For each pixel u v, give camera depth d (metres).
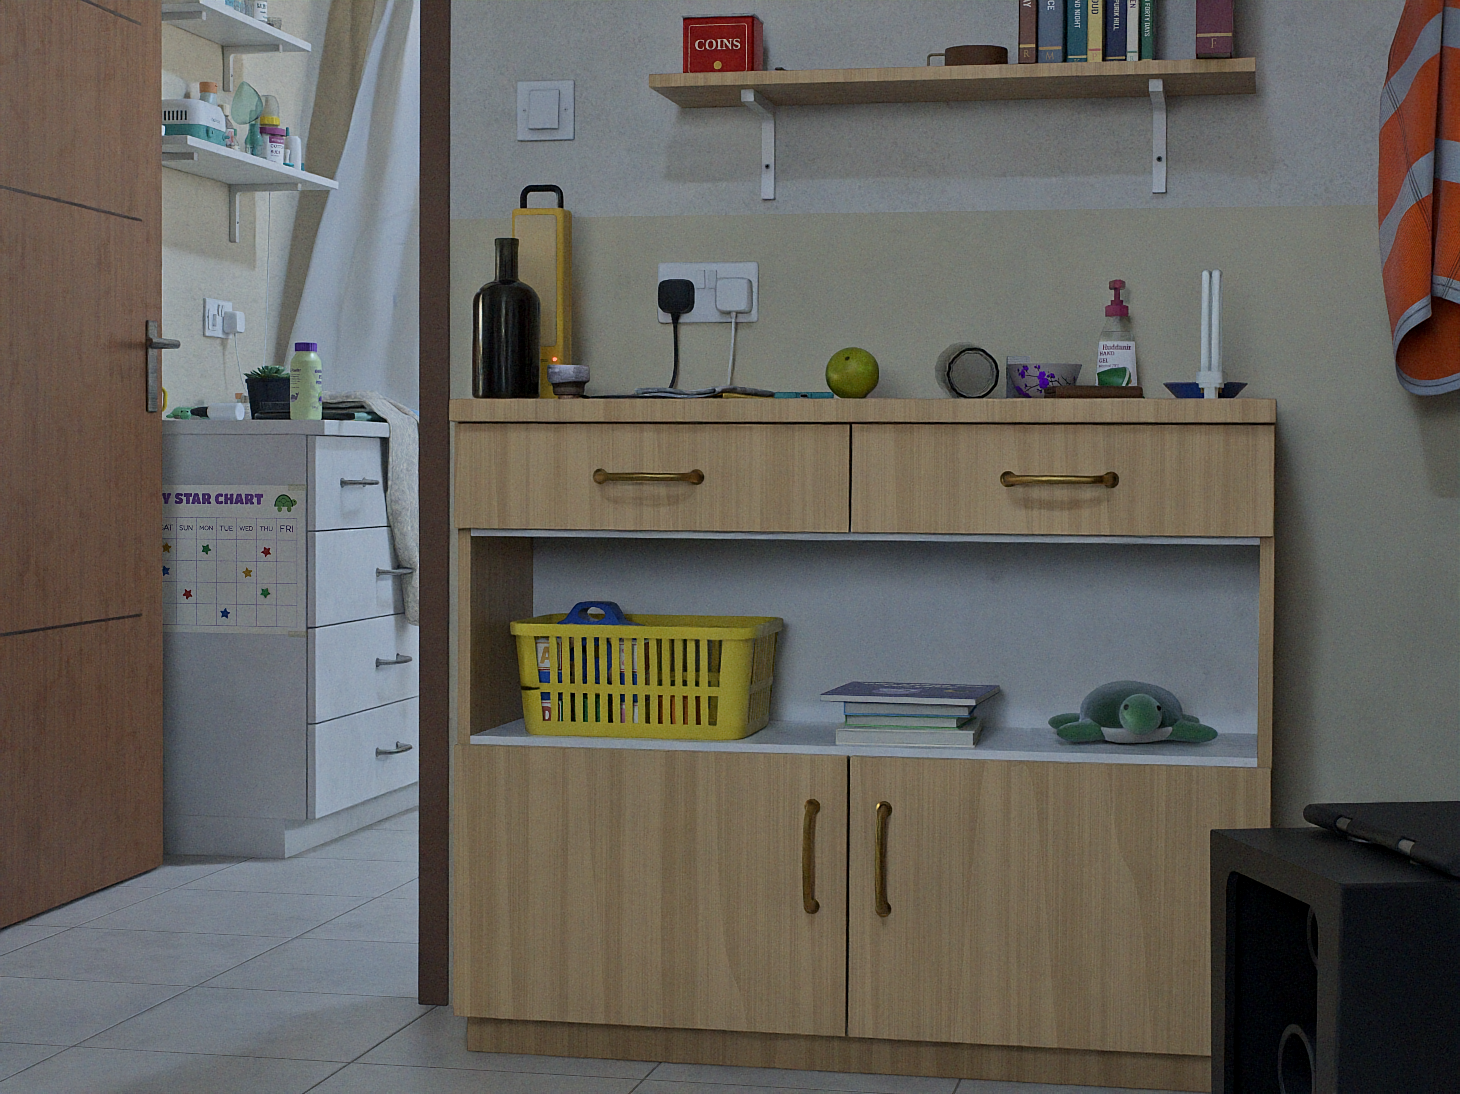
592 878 3.263
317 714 4.990
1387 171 3.215
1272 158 3.383
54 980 3.817
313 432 4.962
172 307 5.431
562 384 3.293
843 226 3.506
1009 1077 3.224
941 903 3.170
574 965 3.272
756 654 3.305
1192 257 3.409
